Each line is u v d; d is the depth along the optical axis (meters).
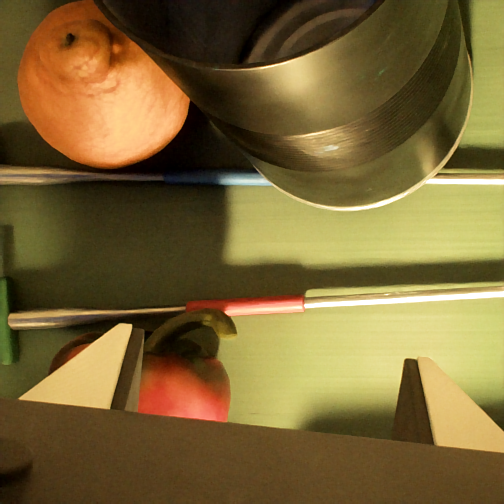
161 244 0.565
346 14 0.547
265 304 0.544
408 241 0.541
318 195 0.512
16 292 0.579
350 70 0.369
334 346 0.545
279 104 0.382
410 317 0.539
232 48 0.540
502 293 0.524
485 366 0.531
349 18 0.547
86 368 0.185
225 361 0.555
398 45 0.378
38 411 0.125
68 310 0.563
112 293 0.569
